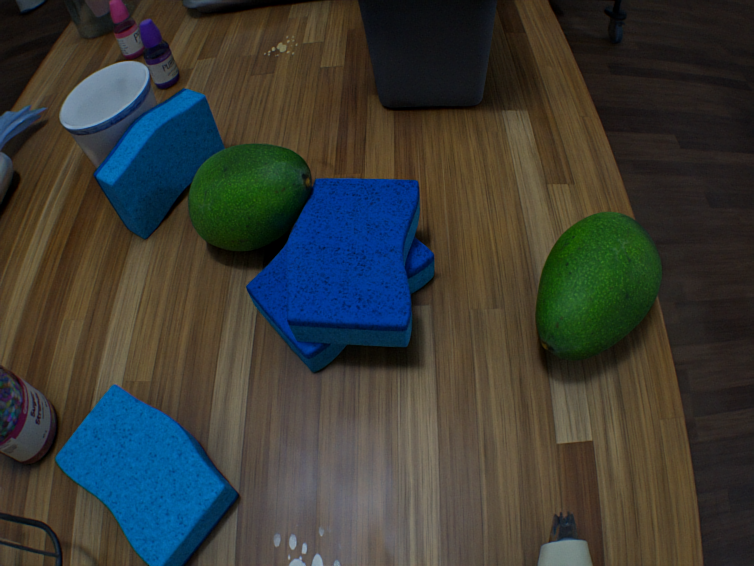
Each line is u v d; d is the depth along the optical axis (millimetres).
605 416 298
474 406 309
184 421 313
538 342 326
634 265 274
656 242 1455
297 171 313
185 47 529
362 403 314
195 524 255
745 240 1440
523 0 536
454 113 437
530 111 435
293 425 309
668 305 1347
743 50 1994
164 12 584
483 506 278
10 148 475
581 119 428
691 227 1476
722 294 1350
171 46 534
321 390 320
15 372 335
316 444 302
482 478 286
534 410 304
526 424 300
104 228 399
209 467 273
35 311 362
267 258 372
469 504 279
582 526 266
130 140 346
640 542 257
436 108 441
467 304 343
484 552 264
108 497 262
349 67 479
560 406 304
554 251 302
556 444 292
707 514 1049
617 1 1838
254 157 316
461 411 308
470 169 403
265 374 327
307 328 290
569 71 463
